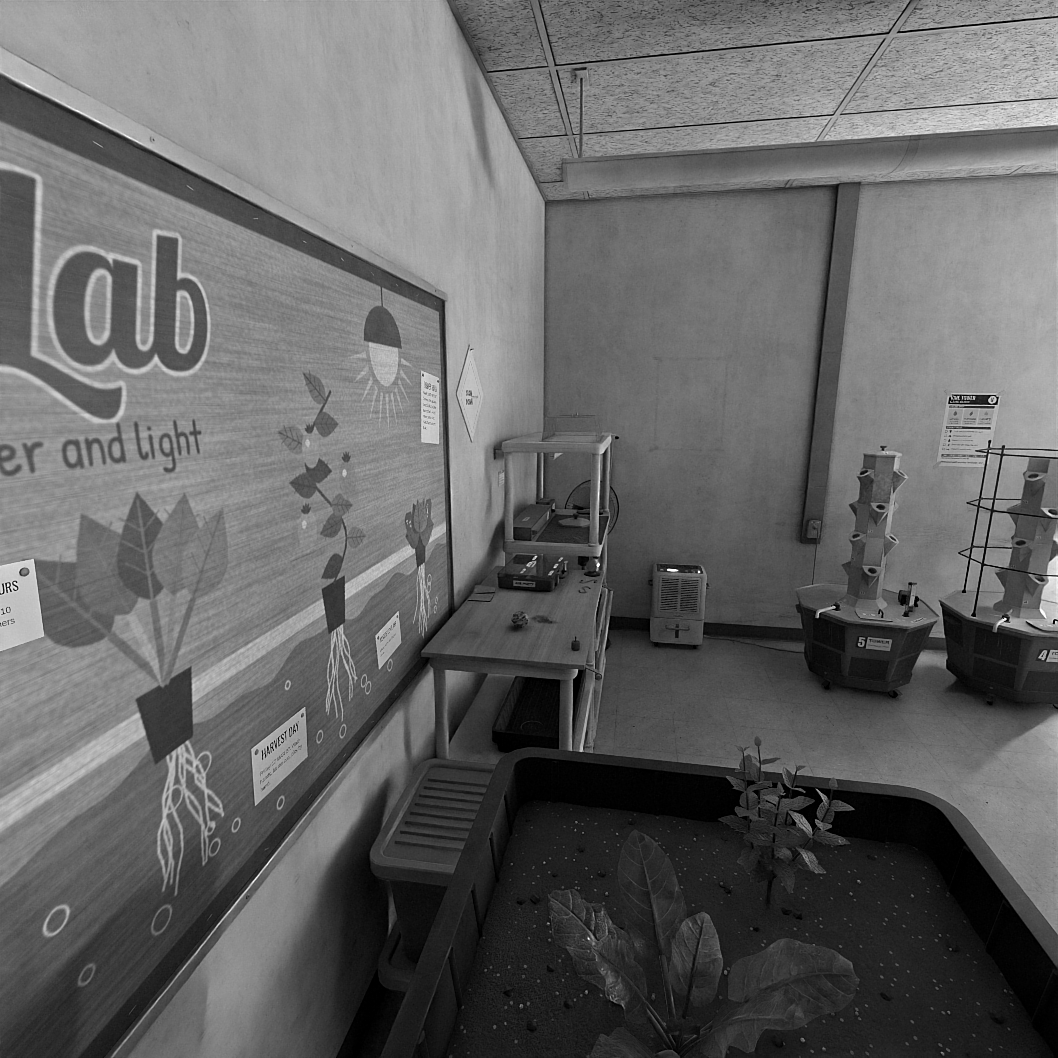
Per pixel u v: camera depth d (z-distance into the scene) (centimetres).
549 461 416.8
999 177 335.4
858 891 84.9
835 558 396.6
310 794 123.2
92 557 71.5
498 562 291.8
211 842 94.2
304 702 119.5
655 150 301.9
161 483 81.4
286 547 111.2
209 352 89.4
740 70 228.5
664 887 69.0
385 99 148.1
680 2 189.5
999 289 347.1
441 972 64.5
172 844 86.0
